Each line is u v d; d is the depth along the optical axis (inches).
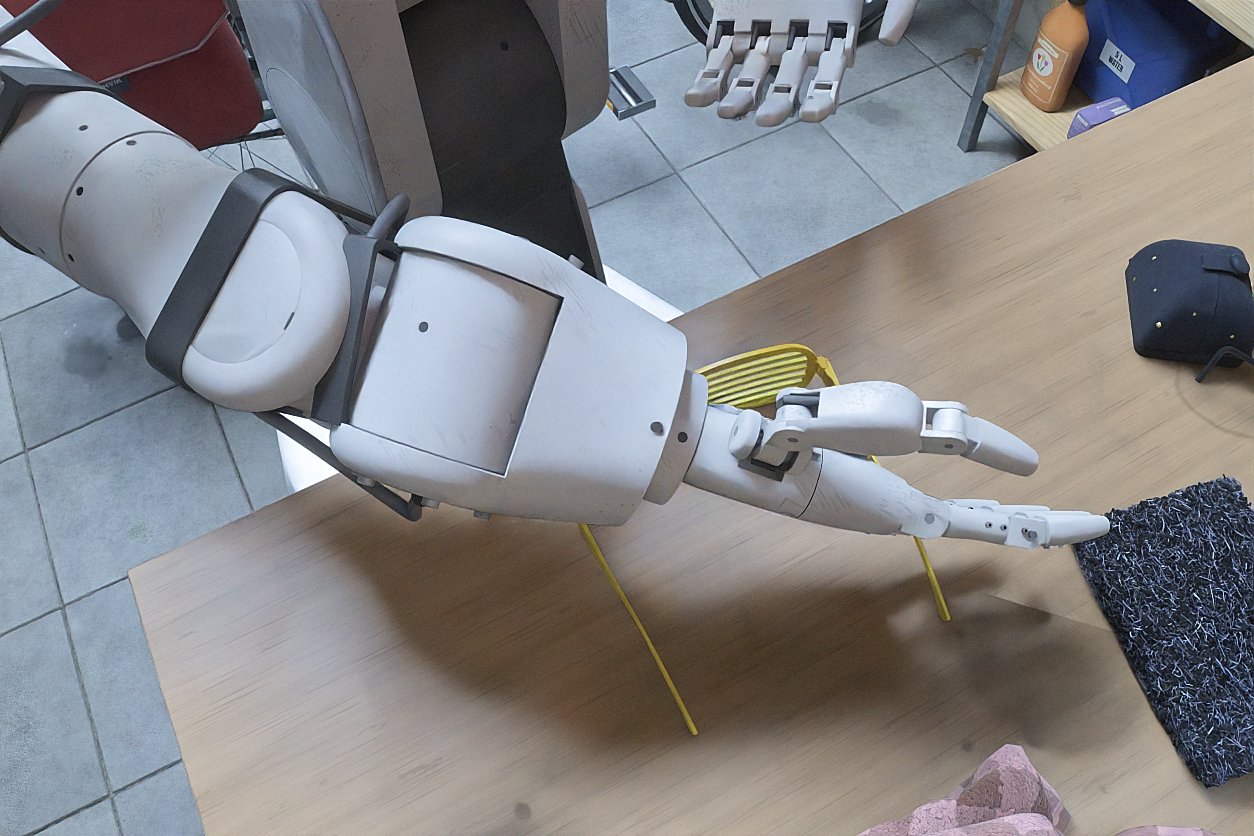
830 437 13.33
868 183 71.03
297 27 21.68
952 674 17.64
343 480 20.14
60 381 64.44
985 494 19.47
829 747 17.05
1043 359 21.09
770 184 71.27
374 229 14.30
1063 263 22.44
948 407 13.14
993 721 17.17
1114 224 23.01
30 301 68.13
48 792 50.59
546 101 26.75
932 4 81.53
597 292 14.44
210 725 17.60
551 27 25.48
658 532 19.30
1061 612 18.15
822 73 19.83
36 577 57.09
